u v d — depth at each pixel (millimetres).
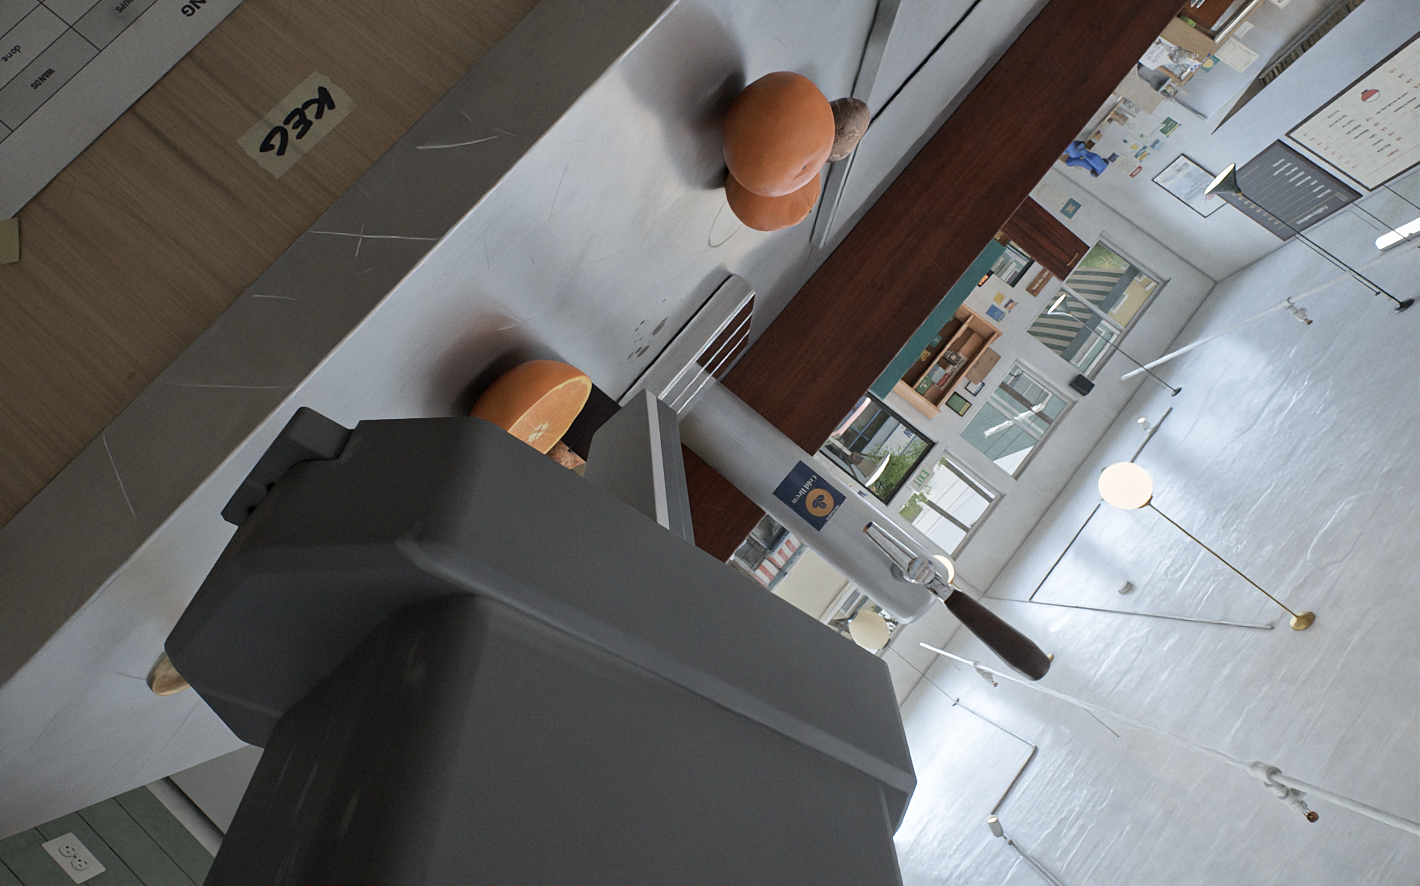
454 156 250
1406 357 4459
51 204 269
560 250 317
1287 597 3870
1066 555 6763
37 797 271
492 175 248
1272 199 5243
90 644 235
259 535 78
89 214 268
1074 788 4269
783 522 727
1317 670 3364
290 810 72
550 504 93
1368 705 3014
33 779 261
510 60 257
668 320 528
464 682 72
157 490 228
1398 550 3454
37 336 259
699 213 429
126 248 265
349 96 277
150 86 277
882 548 634
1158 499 5964
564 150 267
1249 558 4386
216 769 1797
